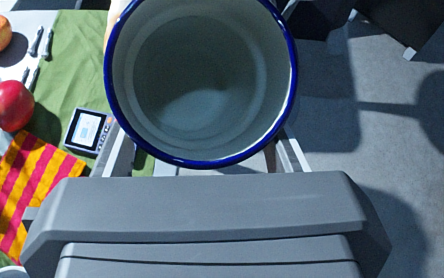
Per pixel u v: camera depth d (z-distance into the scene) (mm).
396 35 1428
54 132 557
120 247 89
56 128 559
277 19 149
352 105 1421
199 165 146
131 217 94
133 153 174
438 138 1385
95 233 90
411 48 1434
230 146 164
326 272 84
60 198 99
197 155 157
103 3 988
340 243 91
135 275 82
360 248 99
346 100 1427
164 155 144
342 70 1474
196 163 146
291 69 152
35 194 506
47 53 596
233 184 106
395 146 1367
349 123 1393
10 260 483
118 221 93
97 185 104
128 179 107
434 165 1344
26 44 615
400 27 1376
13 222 489
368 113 1411
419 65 1504
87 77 592
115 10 494
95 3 925
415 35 1351
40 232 90
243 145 157
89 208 96
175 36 218
